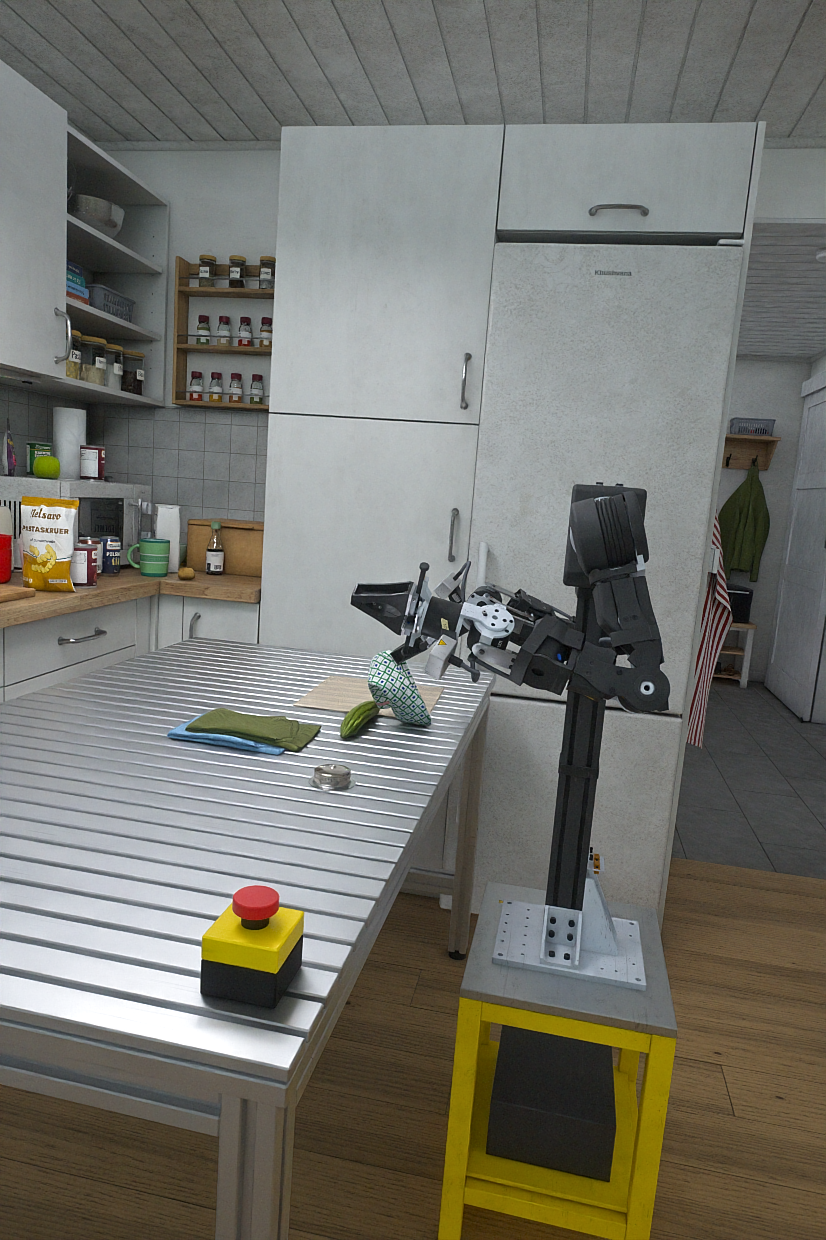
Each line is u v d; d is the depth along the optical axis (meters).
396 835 1.040
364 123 2.563
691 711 2.358
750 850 3.001
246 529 2.640
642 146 2.022
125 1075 0.650
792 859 2.947
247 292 2.767
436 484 2.236
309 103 2.456
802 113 2.311
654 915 1.501
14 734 1.327
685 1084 1.749
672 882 2.696
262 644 2.400
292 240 2.219
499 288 2.065
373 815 1.099
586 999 1.231
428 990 2.012
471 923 2.343
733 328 1.982
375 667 1.492
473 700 1.760
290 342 2.259
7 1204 1.347
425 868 2.172
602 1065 1.417
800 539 5.424
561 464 2.096
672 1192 1.468
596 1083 1.371
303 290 2.232
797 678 5.179
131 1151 1.470
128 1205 1.362
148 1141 1.495
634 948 1.364
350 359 2.234
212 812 1.070
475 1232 1.359
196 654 2.016
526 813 2.243
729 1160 1.550
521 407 2.095
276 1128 0.629
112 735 1.352
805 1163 1.556
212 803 1.100
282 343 2.264
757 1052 1.869
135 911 0.815
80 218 2.535
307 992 0.705
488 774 2.248
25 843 0.944
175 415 2.956
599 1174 1.295
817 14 1.846
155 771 1.203
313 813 1.091
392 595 1.103
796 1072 1.811
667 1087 1.191
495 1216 1.392
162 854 0.941
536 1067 1.400
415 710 1.503
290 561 2.347
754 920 2.481
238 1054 0.623
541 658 1.067
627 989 1.264
